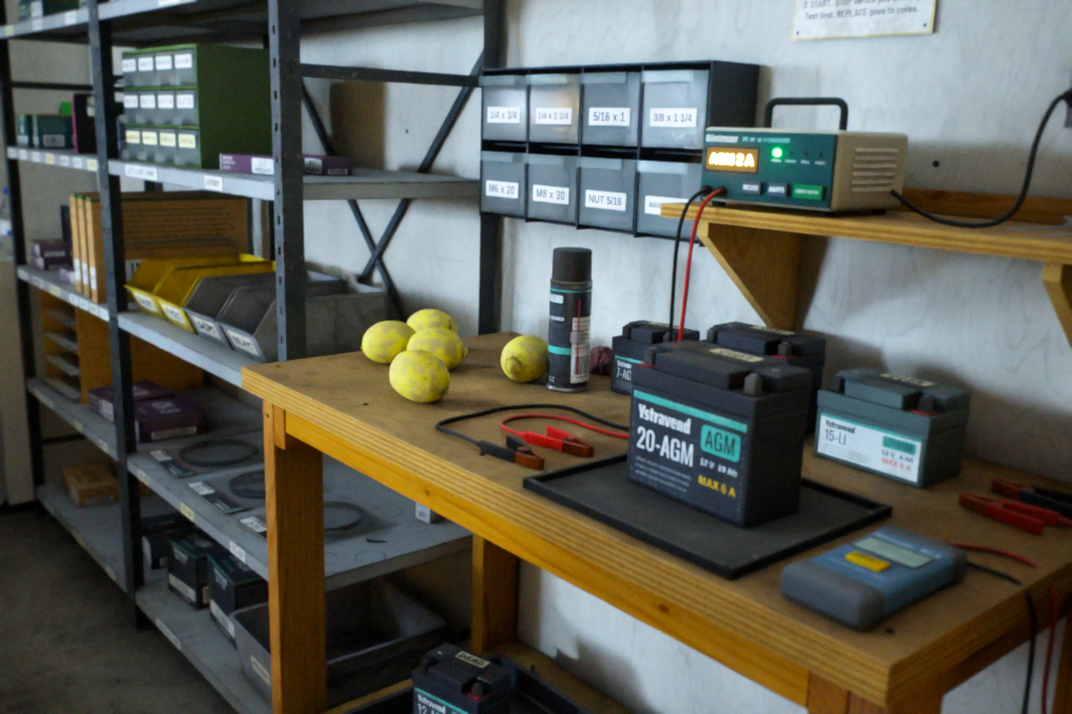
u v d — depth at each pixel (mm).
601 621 1881
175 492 2255
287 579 1703
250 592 2283
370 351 1648
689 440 1051
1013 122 1194
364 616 2373
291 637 1730
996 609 873
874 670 775
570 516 1039
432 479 1226
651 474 1102
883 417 1175
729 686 1653
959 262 1266
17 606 2695
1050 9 1147
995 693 1299
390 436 1291
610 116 1553
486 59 1868
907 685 789
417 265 2212
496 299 2008
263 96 2072
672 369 1059
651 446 1097
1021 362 1221
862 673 783
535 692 1840
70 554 3023
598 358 1637
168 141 2119
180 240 2591
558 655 1994
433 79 1801
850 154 1138
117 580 2666
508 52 1888
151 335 2233
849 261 1386
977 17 1211
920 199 1272
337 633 2333
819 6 1366
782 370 1016
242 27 2484
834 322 1416
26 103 3632
